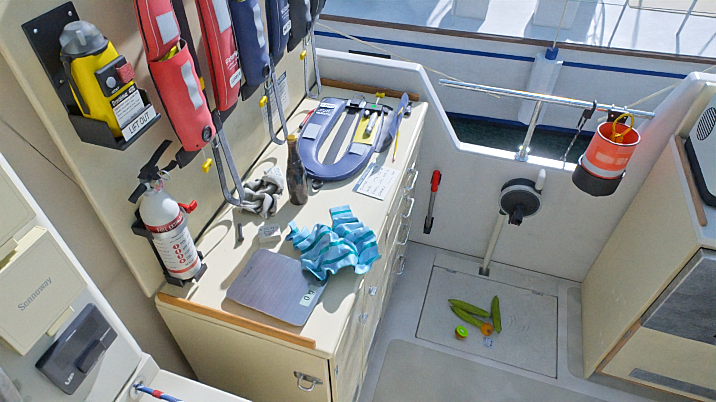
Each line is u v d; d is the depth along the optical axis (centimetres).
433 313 204.9
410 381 182.5
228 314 104.4
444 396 178.2
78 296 67.2
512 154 185.6
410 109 167.7
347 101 171.7
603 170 155.3
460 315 201.6
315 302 107.9
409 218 203.1
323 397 118.9
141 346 124.5
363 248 118.5
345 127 161.5
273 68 130.0
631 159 165.8
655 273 142.0
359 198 135.9
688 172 135.5
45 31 69.1
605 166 154.0
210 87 114.9
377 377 183.8
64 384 66.5
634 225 167.2
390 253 163.7
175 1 87.7
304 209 132.6
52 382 66.0
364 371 167.6
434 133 185.7
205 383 144.1
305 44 153.2
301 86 171.7
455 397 177.9
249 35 109.5
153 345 129.9
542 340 195.3
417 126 162.6
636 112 156.3
